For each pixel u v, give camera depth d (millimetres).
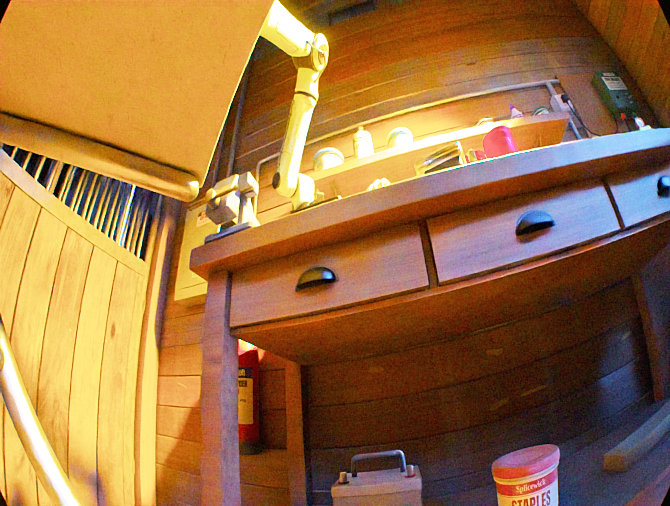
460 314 675
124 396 1159
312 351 847
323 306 581
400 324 679
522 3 1486
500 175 489
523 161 481
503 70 1325
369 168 1157
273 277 645
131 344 1278
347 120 1536
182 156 532
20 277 686
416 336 816
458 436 864
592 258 481
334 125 1554
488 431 833
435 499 752
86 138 428
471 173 512
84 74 325
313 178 1197
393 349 944
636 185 409
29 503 452
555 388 787
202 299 1374
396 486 487
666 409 349
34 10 189
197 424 1198
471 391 903
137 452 1123
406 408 960
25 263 723
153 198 2372
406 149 1097
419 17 1709
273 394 1138
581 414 711
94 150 425
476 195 522
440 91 1405
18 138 308
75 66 305
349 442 980
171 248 1662
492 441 815
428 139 1080
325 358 961
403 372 1008
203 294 1324
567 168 452
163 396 1316
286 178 876
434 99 1398
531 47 1321
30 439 216
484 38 1455
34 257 768
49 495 207
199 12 317
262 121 1792
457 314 670
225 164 1773
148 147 493
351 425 1001
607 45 1132
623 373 675
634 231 398
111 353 1138
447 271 522
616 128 952
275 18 591
